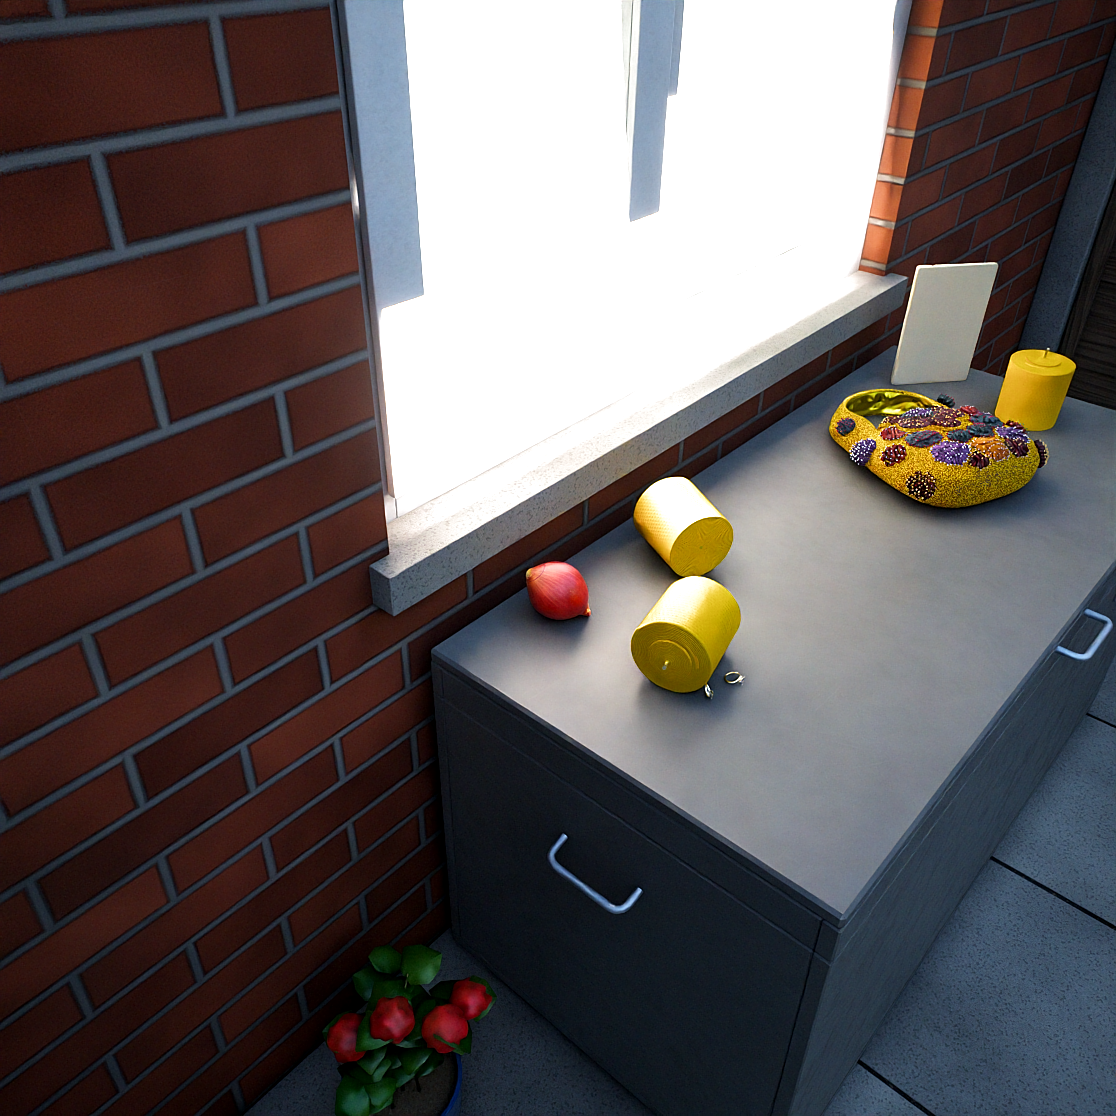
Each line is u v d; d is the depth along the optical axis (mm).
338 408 988
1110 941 1585
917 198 1826
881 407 1690
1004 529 1429
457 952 1546
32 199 706
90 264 752
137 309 793
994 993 1510
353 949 1404
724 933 1052
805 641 1226
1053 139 2243
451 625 1273
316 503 1016
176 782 1025
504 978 1479
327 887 1297
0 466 762
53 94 690
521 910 1345
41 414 769
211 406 878
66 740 905
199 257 815
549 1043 1435
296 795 1176
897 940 1231
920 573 1342
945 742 1094
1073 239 2491
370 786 1280
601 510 1435
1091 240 2472
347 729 1198
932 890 1294
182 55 743
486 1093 1378
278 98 812
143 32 717
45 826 926
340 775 1224
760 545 1389
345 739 1203
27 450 772
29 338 741
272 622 1036
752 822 1001
